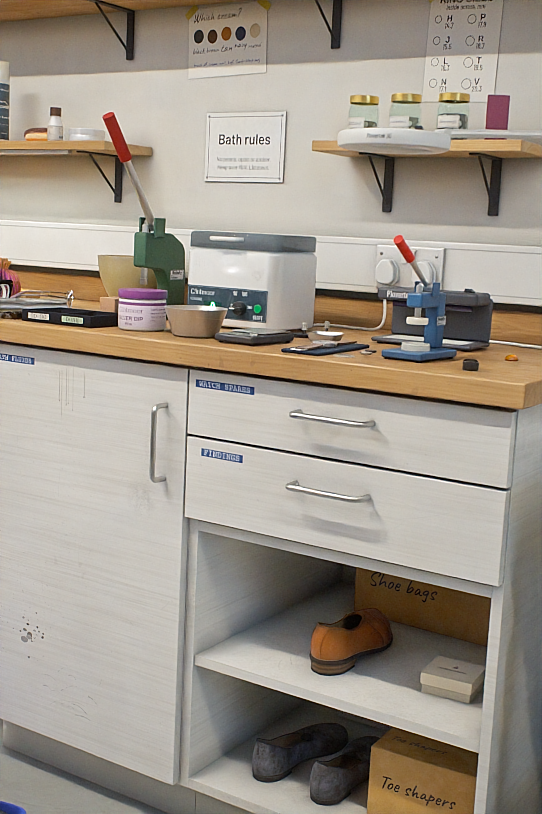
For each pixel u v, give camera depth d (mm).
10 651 2118
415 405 1594
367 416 1639
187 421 1831
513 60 2049
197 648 1905
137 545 1913
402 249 1631
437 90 2134
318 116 2284
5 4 2512
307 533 1719
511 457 1533
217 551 1921
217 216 2449
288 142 2330
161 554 1886
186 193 2489
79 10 2540
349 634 1853
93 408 1935
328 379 1645
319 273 2273
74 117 2646
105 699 1994
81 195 2660
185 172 2484
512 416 1516
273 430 1733
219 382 1780
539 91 2028
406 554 1628
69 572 2010
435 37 2125
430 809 1765
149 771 1954
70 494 1988
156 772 1945
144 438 1879
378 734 2137
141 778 2060
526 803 1802
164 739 1927
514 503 1563
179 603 1877
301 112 2305
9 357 2035
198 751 1949
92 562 1976
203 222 2472
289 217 2348
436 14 2119
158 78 2498
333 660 1832
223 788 1902
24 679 2105
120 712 1977
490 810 1644
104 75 2582
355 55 2224
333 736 2056
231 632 1993
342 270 2243
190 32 2434
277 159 2343
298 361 1670
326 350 1721
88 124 2624
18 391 2032
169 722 1916
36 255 2703
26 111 2729
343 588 2297
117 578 1947
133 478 1902
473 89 2094
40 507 2033
